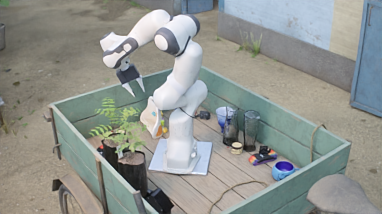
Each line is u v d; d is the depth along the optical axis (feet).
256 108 7.222
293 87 13.773
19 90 13.634
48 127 11.546
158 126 7.496
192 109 6.487
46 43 17.659
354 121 11.820
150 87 7.952
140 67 15.192
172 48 5.596
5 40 18.230
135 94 7.807
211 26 19.315
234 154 7.103
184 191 6.258
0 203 8.646
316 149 6.343
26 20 20.955
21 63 15.717
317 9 13.518
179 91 6.131
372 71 11.654
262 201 4.951
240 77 14.436
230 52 16.492
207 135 7.626
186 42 5.700
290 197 5.329
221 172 6.666
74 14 21.511
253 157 6.871
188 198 6.117
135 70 7.135
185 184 6.404
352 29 12.624
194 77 6.015
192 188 6.320
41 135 11.160
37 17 21.338
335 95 13.278
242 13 16.529
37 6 23.426
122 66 6.979
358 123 11.717
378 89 11.700
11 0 25.281
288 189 5.213
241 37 16.915
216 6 22.414
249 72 14.815
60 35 18.570
